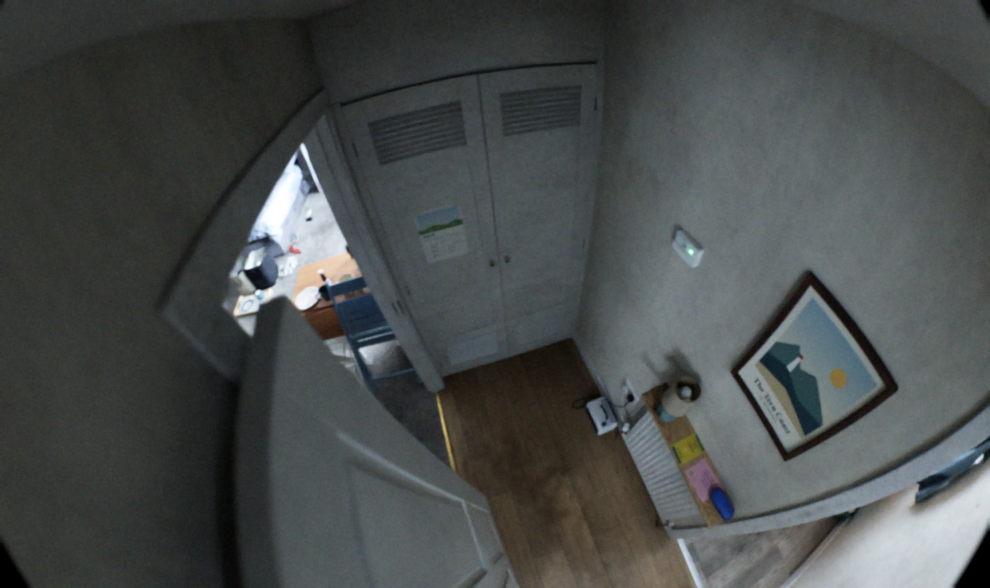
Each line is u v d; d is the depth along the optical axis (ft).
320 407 0.955
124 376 0.418
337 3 2.050
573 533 4.849
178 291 0.688
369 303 6.571
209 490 0.563
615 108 3.803
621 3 2.749
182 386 0.636
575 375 7.423
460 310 6.224
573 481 5.645
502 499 5.544
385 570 0.801
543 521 5.118
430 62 3.144
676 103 2.716
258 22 1.361
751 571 3.140
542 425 6.639
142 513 0.287
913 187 0.665
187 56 0.736
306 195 15.947
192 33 0.730
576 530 4.885
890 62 0.513
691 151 2.771
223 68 1.038
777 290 2.102
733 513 2.558
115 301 0.442
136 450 0.369
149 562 0.214
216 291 0.895
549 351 7.989
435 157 3.997
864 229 1.142
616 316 5.536
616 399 6.258
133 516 0.255
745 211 2.305
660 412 3.800
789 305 1.932
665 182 3.351
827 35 0.884
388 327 6.874
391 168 3.919
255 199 1.299
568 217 5.366
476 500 3.958
